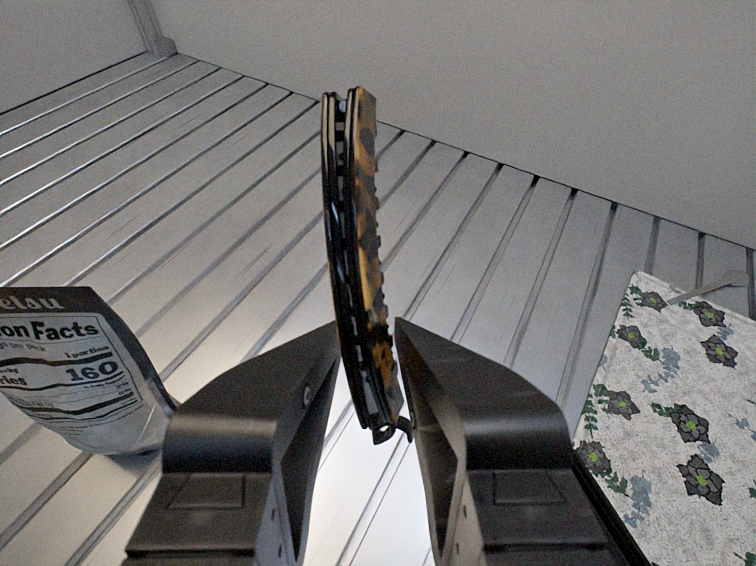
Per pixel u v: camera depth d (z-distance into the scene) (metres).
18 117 0.653
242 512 0.062
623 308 0.459
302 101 0.724
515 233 0.534
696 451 0.362
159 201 0.543
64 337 0.219
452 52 0.551
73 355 0.227
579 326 0.460
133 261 0.476
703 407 0.388
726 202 0.511
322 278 0.472
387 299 0.457
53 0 0.657
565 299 0.469
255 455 0.067
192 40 0.780
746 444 0.368
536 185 0.601
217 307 0.441
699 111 0.460
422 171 0.610
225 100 0.714
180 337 0.416
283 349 0.105
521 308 0.458
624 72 0.470
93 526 0.310
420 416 0.112
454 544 0.078
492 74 0.545
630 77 0.470
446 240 0.520
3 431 0.351
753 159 0.466
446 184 0.612
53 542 0.303
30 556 0.297
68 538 0.305
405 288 0.468
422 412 0.113
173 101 0.705
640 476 0.347
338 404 0.379
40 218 0.513
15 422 0.356
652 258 0.524
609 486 0.340
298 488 0.096
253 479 0.067
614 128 0.516
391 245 0.511
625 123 0.506
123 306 0.436
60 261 0.471
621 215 0.566
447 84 0.586
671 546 0.315
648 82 0.465
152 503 0.063
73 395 0.249
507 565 0.057
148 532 0.059
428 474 0.099
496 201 0.573
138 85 0.734
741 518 0.330
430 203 0.583
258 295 0.453
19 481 0.327
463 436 0.069
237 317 0.434
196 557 0.057
